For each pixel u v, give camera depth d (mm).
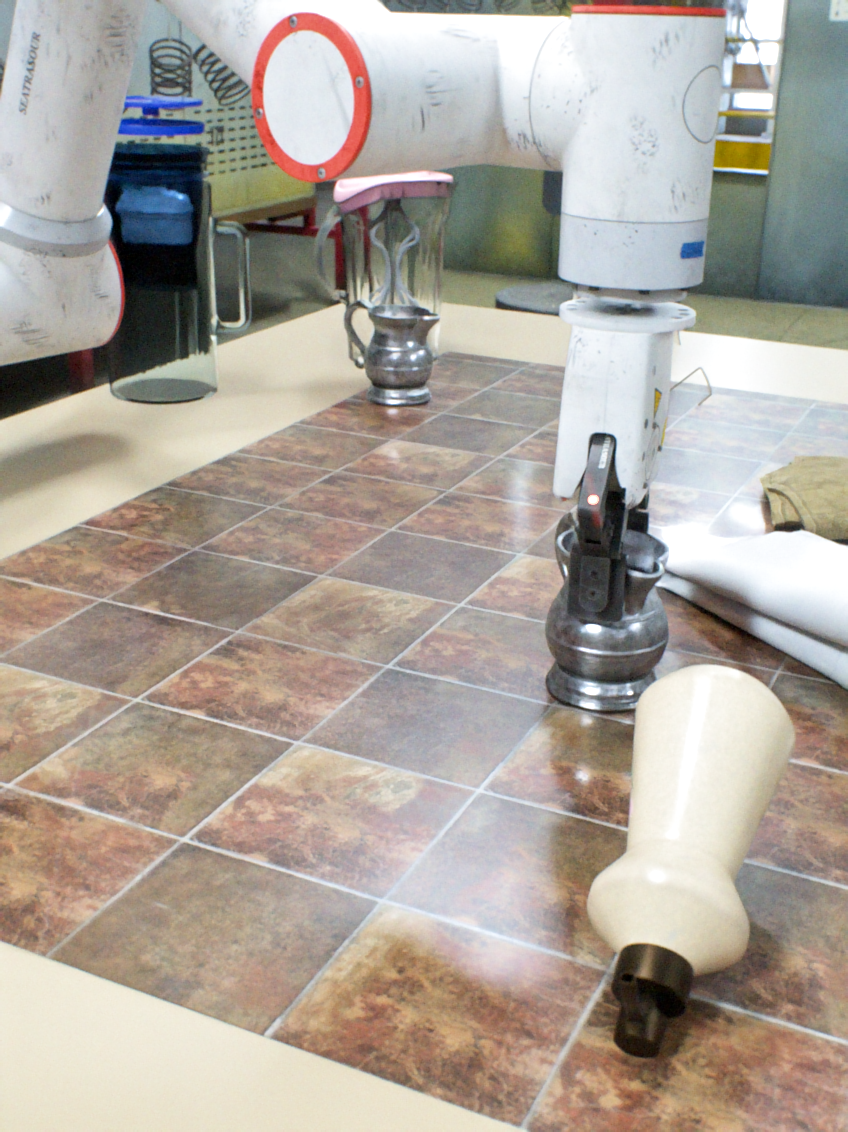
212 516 1122
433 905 643
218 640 905
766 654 907
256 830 698
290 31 679
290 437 1333
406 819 711
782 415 1454
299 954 608
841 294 6279
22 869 661
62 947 608
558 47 720
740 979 600
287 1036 559
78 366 4307
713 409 1469
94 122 1065
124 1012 571
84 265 1138
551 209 3425
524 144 748
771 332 5785
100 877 657
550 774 757
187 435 1334
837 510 1110
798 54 6014
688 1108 528
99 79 1042
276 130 703
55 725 793
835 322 6012
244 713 812
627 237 719
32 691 831
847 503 1114
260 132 711
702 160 717
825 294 6307
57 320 1156
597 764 768
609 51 692
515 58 733
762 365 1666
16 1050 549
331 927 626
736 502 1189
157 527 1096
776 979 600
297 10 692
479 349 1705
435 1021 570
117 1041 555
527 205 6706
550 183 3403
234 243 7557
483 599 979
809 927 635
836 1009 583
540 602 977
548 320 1876
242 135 5055
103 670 860
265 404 1444
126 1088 532
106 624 923
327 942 616
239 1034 561
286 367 1594
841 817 724
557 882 663
